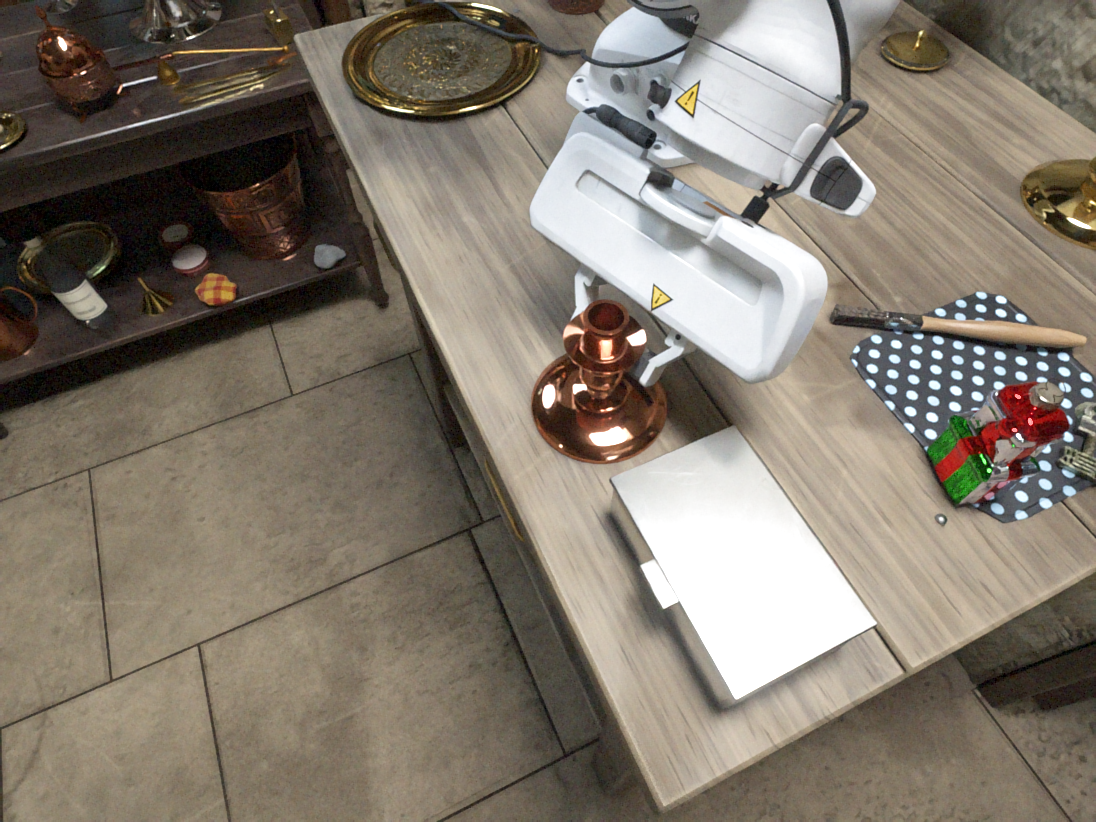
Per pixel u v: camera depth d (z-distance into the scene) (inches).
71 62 43.97
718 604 14.99
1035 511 18.08
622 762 29.84
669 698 15.80
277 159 61.63
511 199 25.11
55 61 43.28
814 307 15.33
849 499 18.43
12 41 48.99
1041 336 20.45
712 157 14.78
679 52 23.15
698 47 14.24
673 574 15.37
